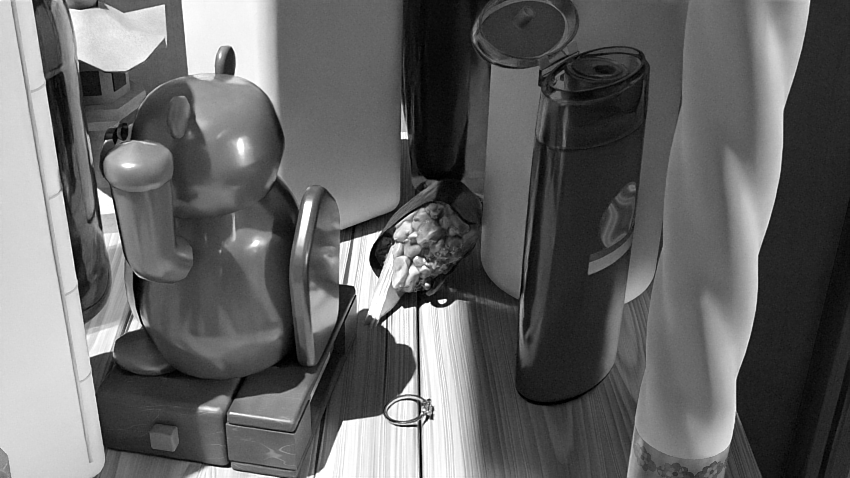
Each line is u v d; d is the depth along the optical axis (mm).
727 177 140
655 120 519
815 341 828
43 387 421
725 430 162
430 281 570
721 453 164
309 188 451
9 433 419
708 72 135
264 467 462
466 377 522
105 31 577
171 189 402
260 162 432
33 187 385
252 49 547
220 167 422
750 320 154
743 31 130
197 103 425
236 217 438
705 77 136
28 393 417
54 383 424
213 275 437
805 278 842
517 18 462
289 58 551
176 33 737
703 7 134
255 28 539
